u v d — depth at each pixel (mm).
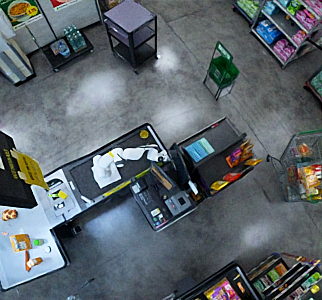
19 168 1196
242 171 2363
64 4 3749
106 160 2237
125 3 3447
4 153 1103
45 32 4030
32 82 4152
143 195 2630
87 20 4340
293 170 3126
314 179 2868
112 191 2697
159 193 2671
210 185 2336
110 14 3362
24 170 1242
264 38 4431
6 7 3203
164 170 2516
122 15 3357
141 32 3730
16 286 2320
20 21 3545
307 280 2206
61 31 4221
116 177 2769
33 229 2564
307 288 2057
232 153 2237
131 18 3338
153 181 2672
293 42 3833
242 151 2352
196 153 2388
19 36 3777
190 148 2440
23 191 1102
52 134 3837
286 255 2866
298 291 2159
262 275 2940
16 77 3923
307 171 2926
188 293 2423
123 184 2717
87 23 4406
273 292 2301
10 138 1270
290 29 3920
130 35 3274
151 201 2601
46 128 3868
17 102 4014
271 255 3246
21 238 2365
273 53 4386
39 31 3935
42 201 2663
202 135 2524
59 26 4095
